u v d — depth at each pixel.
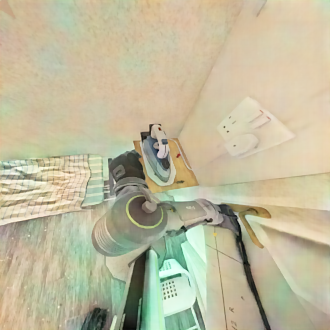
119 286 0.831
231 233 0.222
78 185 0.378
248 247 0.321
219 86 0.219
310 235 0.183
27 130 0.311
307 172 0.127
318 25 0.099
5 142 0.346
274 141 0.145
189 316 0.801
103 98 0.252
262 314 0.139
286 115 0.133
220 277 0.170
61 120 0.296
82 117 0.297
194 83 0.252
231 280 0.160
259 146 0.165
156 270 0.578
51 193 0.355
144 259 0.670
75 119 0.300
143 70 0.209
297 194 0.131
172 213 0.126
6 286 0.761
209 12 0.151
